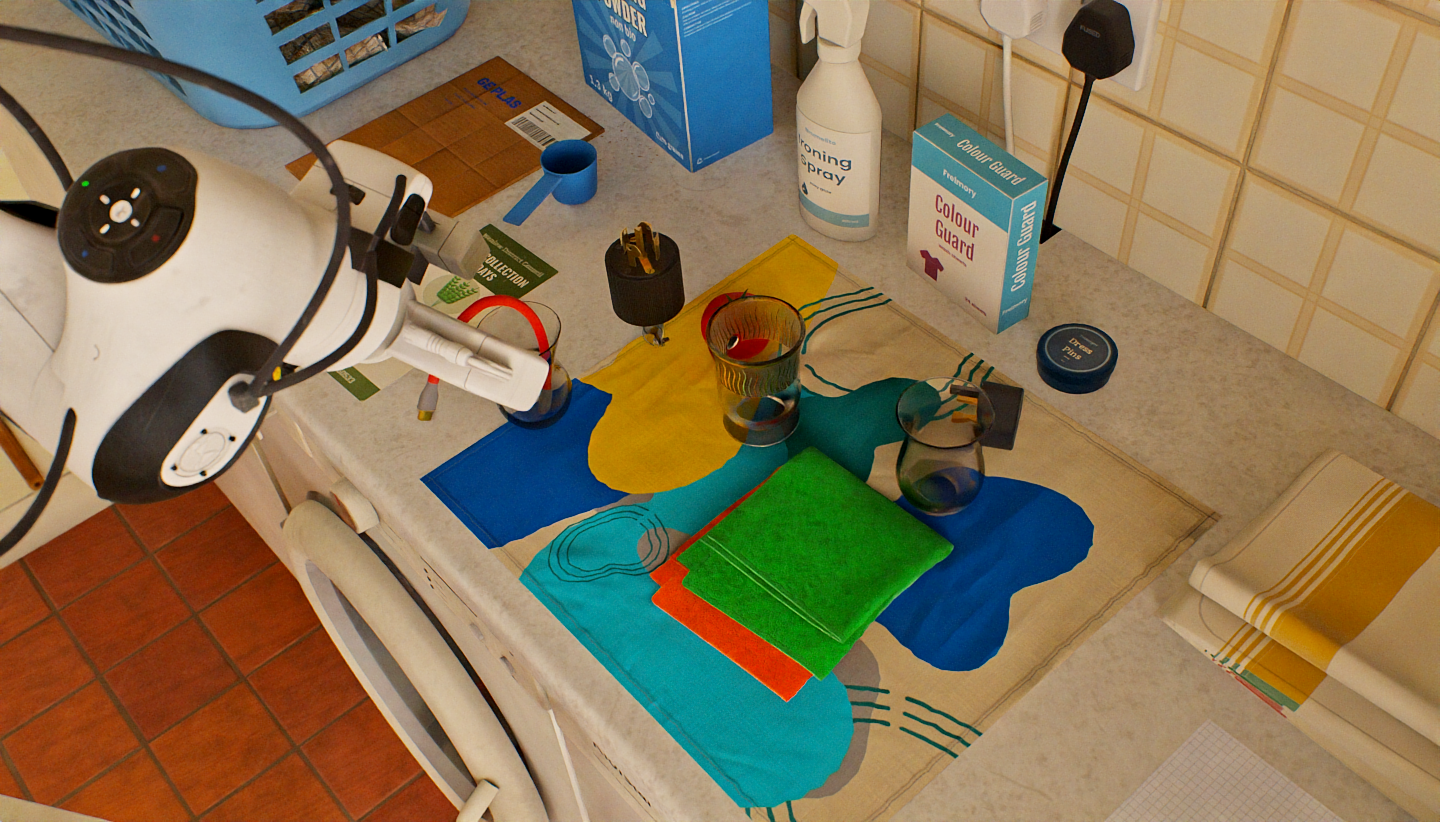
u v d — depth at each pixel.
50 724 1.999
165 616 2.109
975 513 0.989
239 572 2.154
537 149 1.310
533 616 0.960
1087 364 1.048
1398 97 0.881
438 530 1.017
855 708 0.892
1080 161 1.124
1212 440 1.019
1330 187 0.956
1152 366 1.072
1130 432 1.030
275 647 2.055
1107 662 0.902
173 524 2.229
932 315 1.128
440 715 1.286
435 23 1.415
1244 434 1.020
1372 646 0.848
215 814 1.882
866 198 1.156
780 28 1.339
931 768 0.861
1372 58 0.880
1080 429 1.034
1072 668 0.901
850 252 1.187
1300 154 0.960
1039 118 1.133
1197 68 0.986
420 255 0.837
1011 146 1.143
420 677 1.277
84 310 0.644
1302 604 0.870
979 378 1.076
